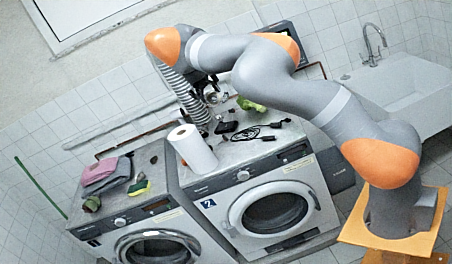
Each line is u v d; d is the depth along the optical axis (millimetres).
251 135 1498
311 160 1417
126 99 1743
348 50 1837
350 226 1011
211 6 1567
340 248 1740
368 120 720
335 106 727
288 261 1781
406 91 1914
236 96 1865
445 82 1576
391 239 887
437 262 1336
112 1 1505
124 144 1891
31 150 1781
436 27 1714
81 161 1894
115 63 1628
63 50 1518
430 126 1516
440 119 1506
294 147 1353
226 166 1357
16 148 1750
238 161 1356
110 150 1894
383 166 690
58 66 1564
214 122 1760
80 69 1602
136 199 1386
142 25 1551
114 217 1380
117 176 1531
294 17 1671
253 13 1620
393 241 881
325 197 1576
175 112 1666
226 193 1425
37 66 1534
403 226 853
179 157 1571
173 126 1891
